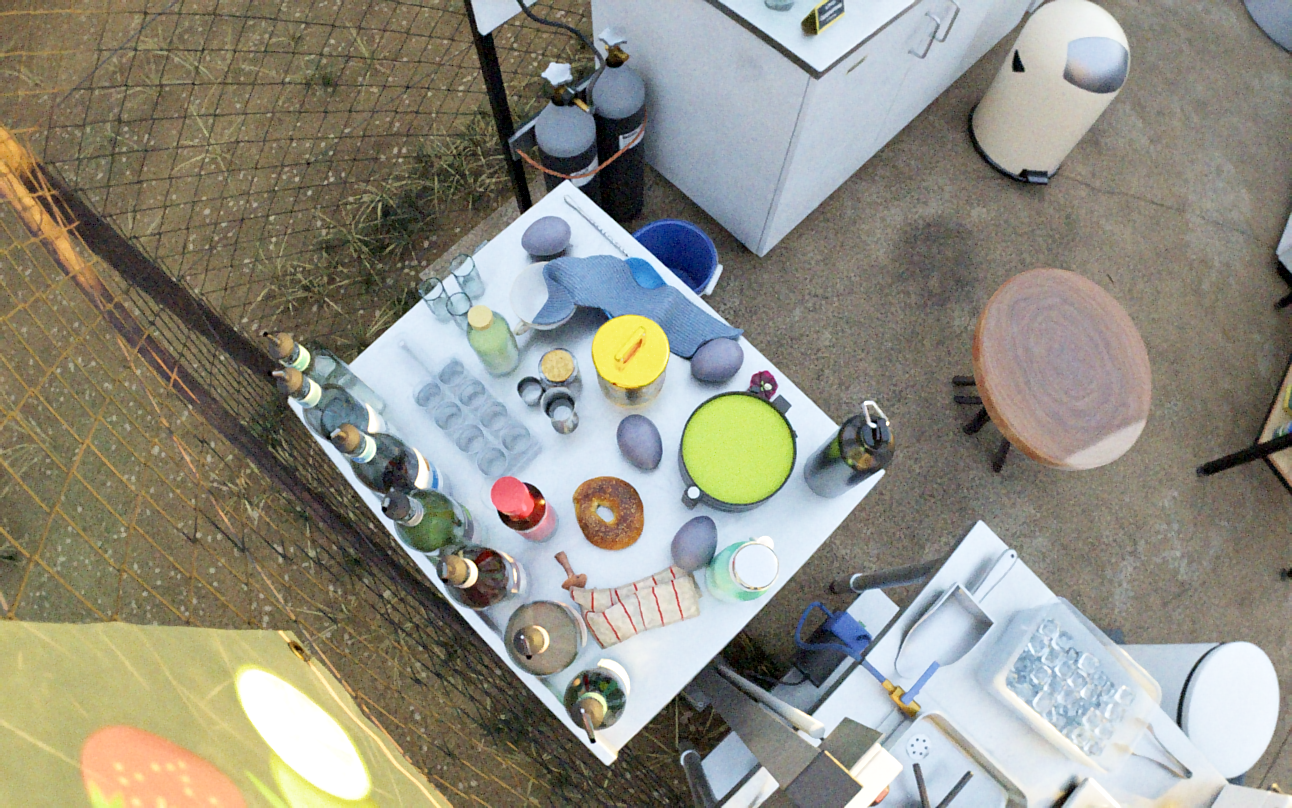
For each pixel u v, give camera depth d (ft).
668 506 3.307
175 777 0.907
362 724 1.751
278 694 1.493
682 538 3.093
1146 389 5.033
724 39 4.495
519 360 3.498
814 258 6.920
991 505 6.236
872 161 7.288
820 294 6.808
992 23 6.483
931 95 6.804
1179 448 6.427
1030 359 5.078
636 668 3.088
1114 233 7.158
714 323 3.555
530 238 3.518
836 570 6.052
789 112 4.585
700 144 5.750
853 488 3.346
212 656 1.355
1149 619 5.909
